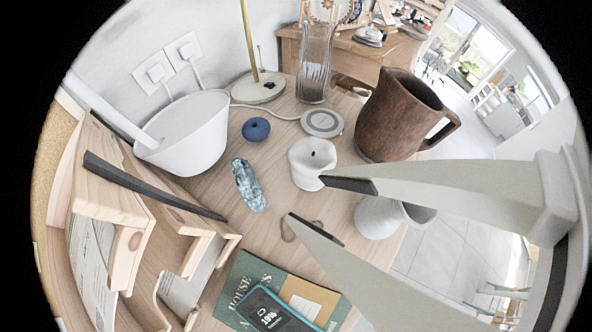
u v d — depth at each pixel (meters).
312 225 0.057
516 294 0.443
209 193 0.266
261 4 0.165
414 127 0.173
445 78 2.026
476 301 0.936
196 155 0.194
